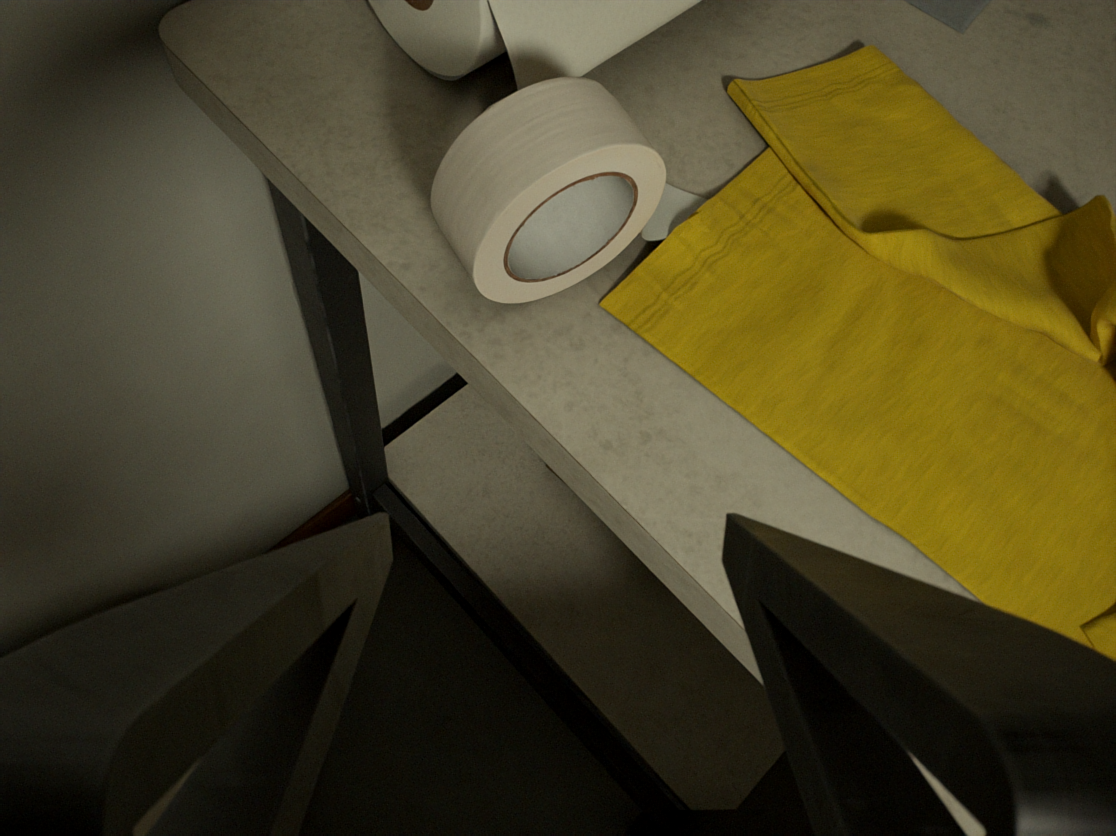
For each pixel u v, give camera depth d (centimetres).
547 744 115.4
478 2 38.0
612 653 98.1
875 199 44.7
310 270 60.4
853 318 41.3
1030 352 41.7
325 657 12.0
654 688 97.0
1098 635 35.3
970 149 46.3
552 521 104.3
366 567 13.2
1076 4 55.2
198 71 43.4
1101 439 40.0
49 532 73.8
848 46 50.5
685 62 48.2
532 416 37.2
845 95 47.9
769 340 40.1
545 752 114.9
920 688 8.0
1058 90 51.1
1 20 40.3
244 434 86.4
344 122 43.1
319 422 97.1
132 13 44.8
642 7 43.1
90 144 48.7
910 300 42.3
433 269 39.8
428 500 103.6
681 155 45.0
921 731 8.0
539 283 38.3
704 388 38.8
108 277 57.2
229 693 8.8
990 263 43.2
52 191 49.1
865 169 45.6
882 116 47.4
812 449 37.8
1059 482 38.6
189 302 65.2
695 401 38.4
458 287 39.5
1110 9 55.4
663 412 38.0
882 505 37.0
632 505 35.8
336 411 84.1
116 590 90.7
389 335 94.0
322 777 110.2
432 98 44.6
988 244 44.0
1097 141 49.5
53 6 41.6
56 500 71.2
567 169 31.8
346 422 83.7
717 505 36.3
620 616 100.2
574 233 39.2
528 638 121.3
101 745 6.9
